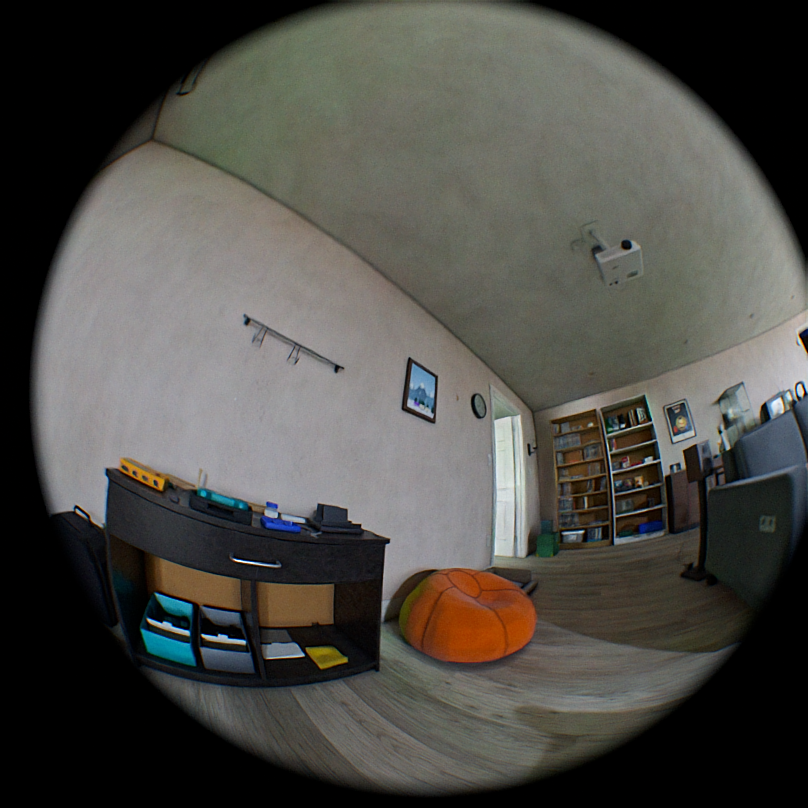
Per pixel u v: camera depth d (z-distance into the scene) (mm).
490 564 1731
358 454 1129
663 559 882
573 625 610
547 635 594
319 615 626
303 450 911
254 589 325
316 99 407
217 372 675
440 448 1645
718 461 1098
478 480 1924
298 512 800
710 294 960
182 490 375
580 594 949
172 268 484
